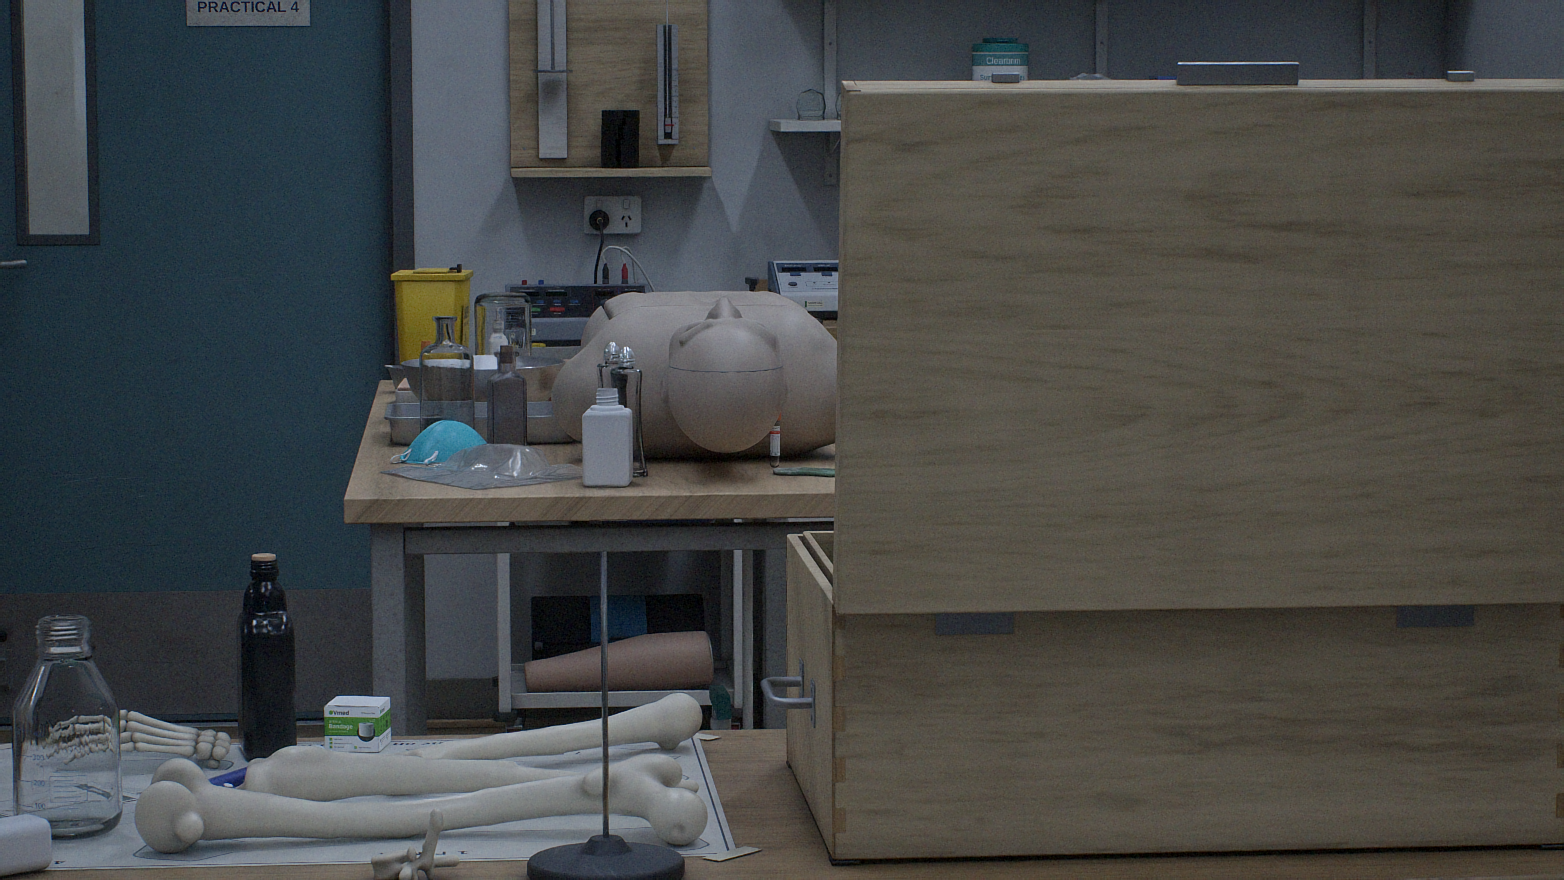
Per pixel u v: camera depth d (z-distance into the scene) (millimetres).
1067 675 2714
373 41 7505
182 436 7561
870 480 2623
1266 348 2621
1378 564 2676
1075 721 2719
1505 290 2624
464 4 7427
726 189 7517
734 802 2949
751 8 7480
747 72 7494
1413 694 2739
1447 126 2584
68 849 2774
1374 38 7584
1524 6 7025
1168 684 2722
